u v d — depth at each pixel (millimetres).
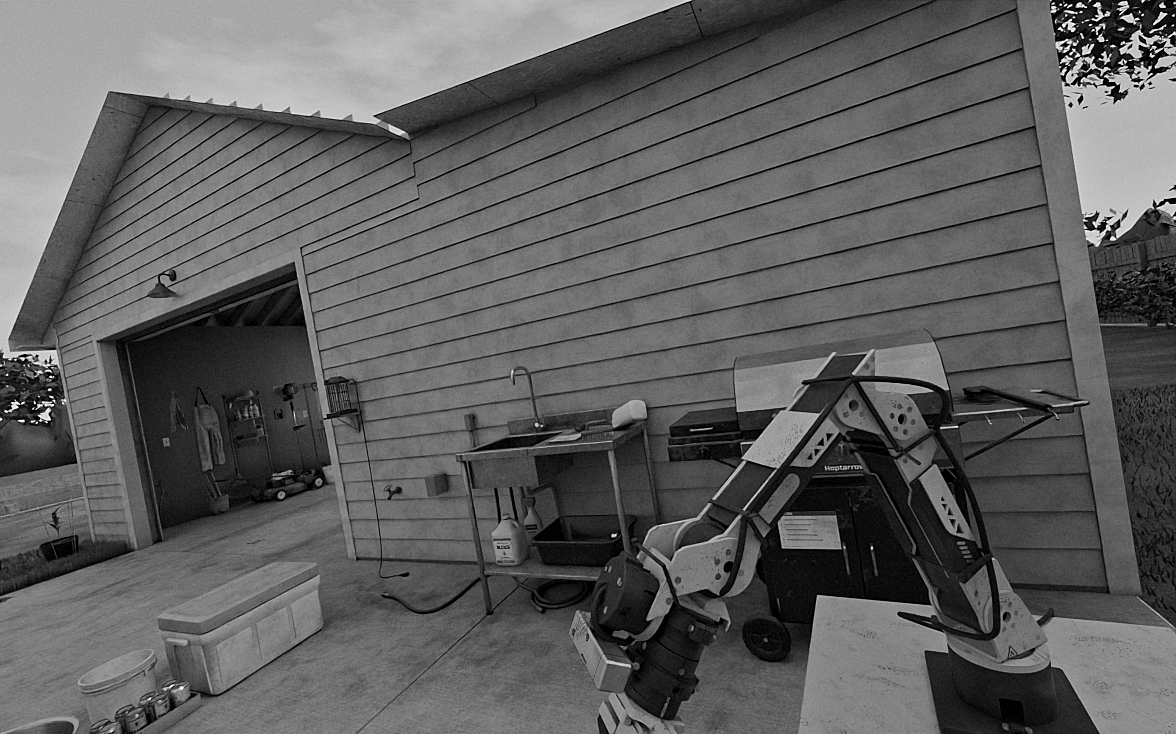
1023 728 513
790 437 488
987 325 1939
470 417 3090
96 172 4727
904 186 2020
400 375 3395
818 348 1824
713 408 2454
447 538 3327
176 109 4303
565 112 2660
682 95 2378
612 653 413
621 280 2610
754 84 2237
